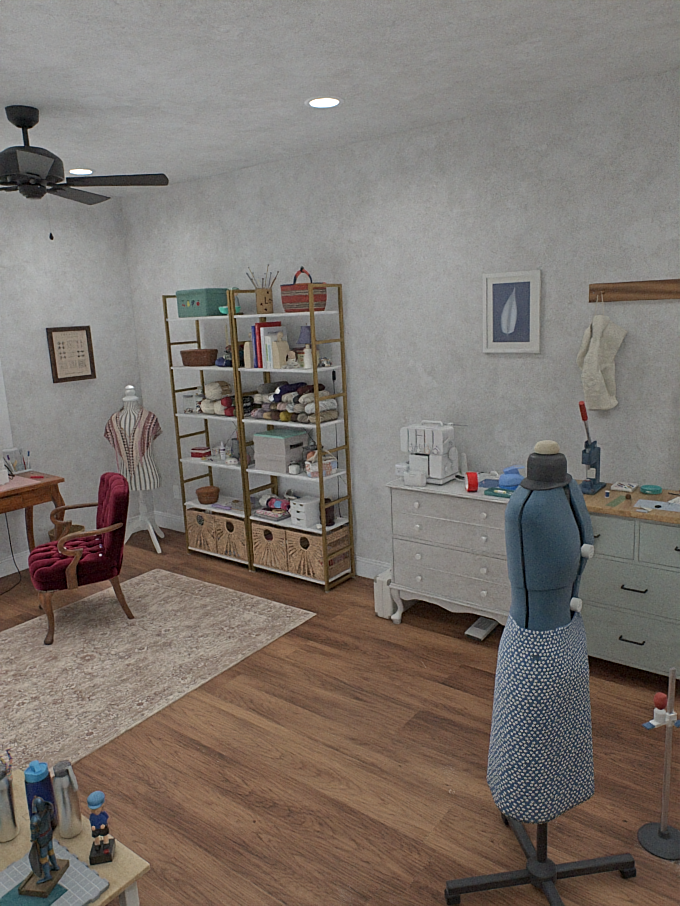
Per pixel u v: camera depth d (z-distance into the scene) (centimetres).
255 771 271.7
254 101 316.5
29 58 252.2
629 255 324.7
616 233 326.3
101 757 285.0
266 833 239.1
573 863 212.6
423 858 225.1
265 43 248.8
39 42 238.3
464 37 252.1
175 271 522.5
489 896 209.5
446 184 374.4
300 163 431.7
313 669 346.6
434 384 402.7
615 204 324.2
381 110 340.8
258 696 324.7
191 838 238.5
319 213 430.0
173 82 285.5
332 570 446.5
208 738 294.3
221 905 210.9
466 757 274.0
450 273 383.0
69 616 421.3
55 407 517.0
